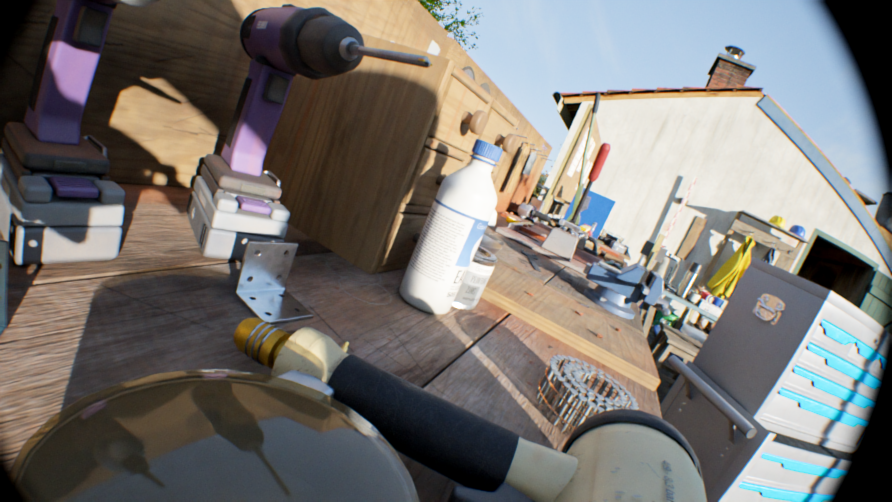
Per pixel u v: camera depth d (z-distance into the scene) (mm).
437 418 220
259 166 436
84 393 193
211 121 534
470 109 535
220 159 440
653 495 166
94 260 300
